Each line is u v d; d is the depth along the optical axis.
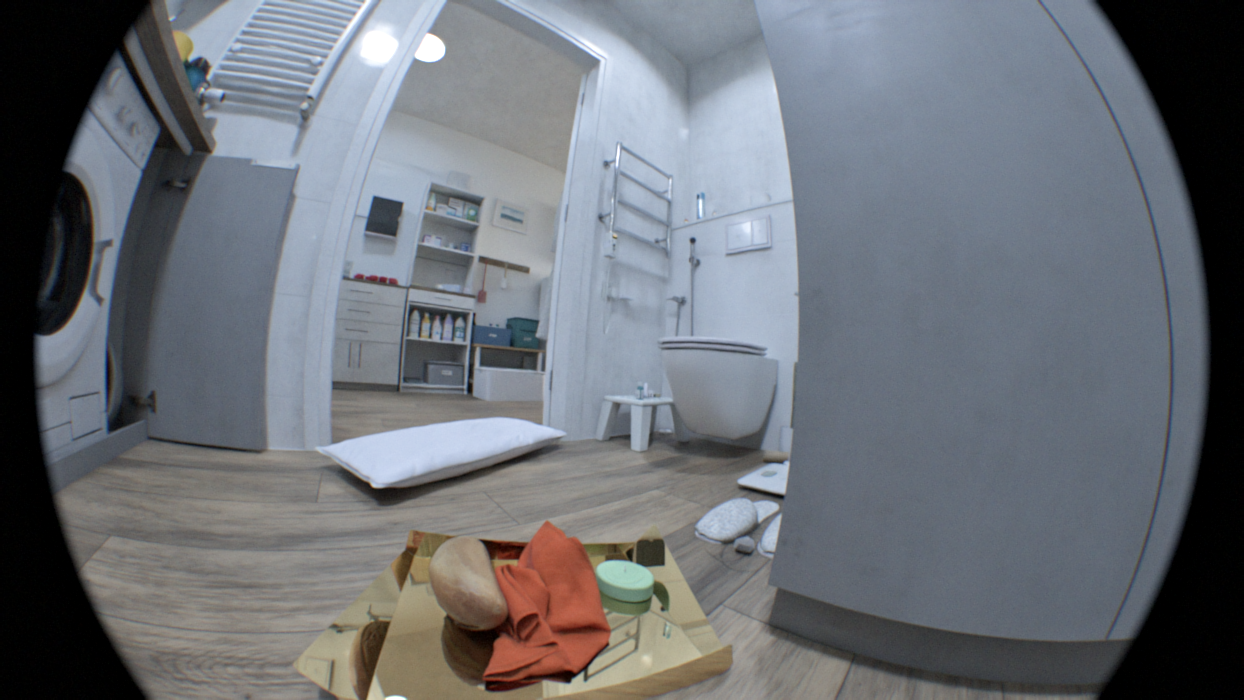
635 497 0.820
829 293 0.295
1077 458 0.105
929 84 0.196
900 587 0.204
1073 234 0.112
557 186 3.831
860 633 0.249
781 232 1.404
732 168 1.827
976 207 0.184
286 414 0.702
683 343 1.121
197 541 0.206
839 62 0.268
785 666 0.253
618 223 1.625
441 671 0.221
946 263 0.211
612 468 1.069
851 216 0.278
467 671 0.231
